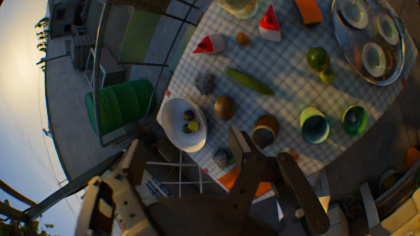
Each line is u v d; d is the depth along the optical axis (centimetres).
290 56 35.9
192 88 59.2
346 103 30.6
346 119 31.5
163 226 5.1
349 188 91.5
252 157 8.5
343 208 99.3
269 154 52.3
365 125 25.2
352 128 30.3
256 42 39.5
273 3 30.6
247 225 5.0
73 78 198.9
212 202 6.2
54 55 183.7
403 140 39.5
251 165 7.9
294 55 35.1
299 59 34.7
